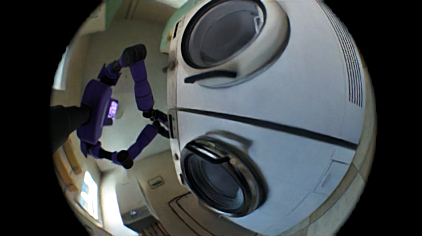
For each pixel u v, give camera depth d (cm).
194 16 25.0
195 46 39.5
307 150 15.9
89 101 24.5
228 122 31.2
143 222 46.7
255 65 18.7
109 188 75.0
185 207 99.4
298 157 17.8
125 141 155.8
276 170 22.6
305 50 10.7
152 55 159.3
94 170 68.9
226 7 20.8
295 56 13.4
